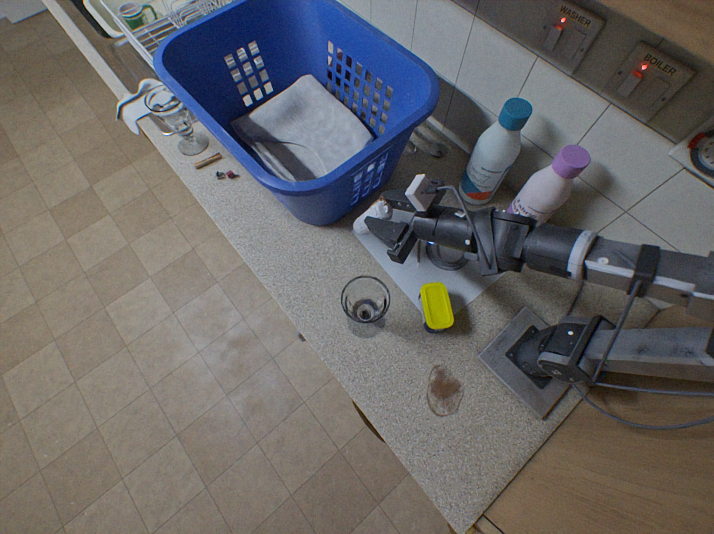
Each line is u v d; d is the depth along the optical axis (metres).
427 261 0.755
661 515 0.326
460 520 0.570
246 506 1.340
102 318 1.639
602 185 0.644
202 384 1.519
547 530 0.426
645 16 0.213
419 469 0.599
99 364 1.555
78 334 1.609
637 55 0.473
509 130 0.614
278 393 1.503
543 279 0.738
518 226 0.404
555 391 0.637
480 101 0.746
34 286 1.705
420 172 0.851
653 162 0.552
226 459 1.404
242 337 1.600
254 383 1.520
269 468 1.390
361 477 1.376
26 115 2.158
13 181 1.958
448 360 0.672
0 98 2.217
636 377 0.563
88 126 2.119
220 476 1.380
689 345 0.369
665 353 0.385
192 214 1.866
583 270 0.366
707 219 0.542
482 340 0.687
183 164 0.864
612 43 0.498
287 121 0.839
